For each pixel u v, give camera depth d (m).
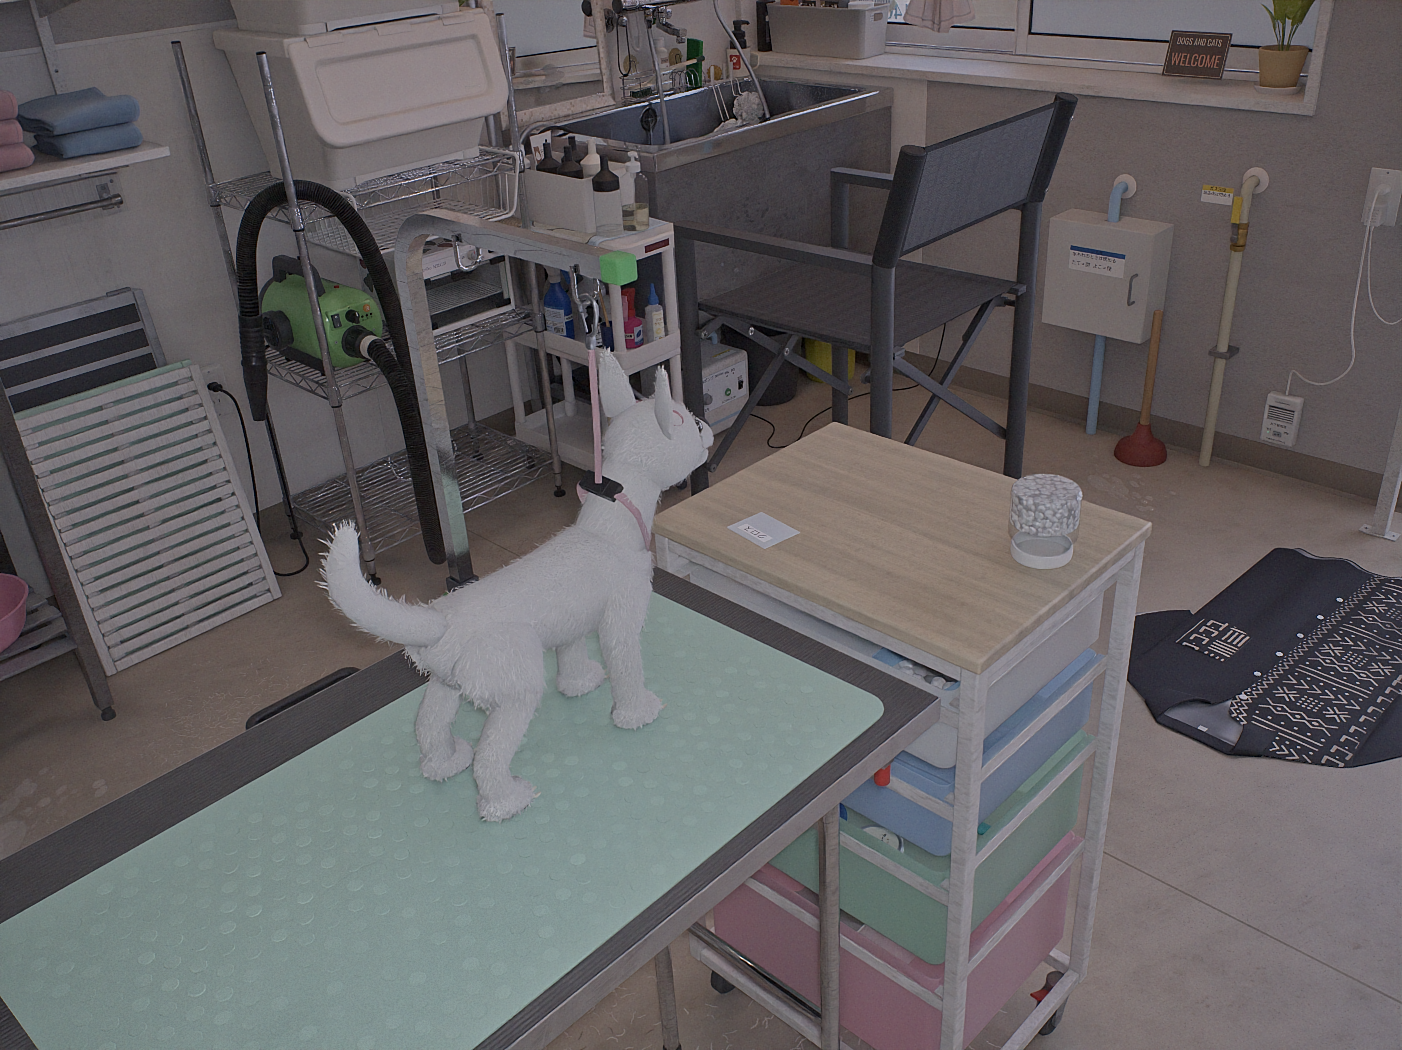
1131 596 1.394
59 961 0.917
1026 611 1.221
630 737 1.110
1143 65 3.154
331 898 0.957
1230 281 2.957
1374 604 2.596
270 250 2.903
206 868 0.993
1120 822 2.084
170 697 2.547
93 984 0.896
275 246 2.909
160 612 2.681
